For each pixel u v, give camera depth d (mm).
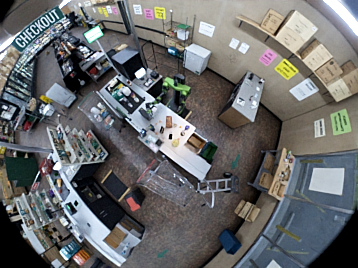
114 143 2463
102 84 3209
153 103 1698
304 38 832
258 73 2441
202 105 3056
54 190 1059
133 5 2714
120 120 2729
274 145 2641
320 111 1414
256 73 2489
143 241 1450
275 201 1413
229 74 3223
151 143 1588
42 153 1933
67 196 1100
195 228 1707
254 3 1148
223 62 2997
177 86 1820
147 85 2178
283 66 1749
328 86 898
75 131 1846
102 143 2427
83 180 1618
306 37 792
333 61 611
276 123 2967
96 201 1417
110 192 1938
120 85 2150
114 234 1026
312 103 1623
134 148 2461
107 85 2180
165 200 2005
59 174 1249
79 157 1439
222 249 1312
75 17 5693
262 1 1015
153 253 1293
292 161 1572
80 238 670
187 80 3406
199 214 1879
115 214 1464
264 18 1211
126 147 2453
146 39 4253
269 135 2775
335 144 755
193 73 3556
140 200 1735
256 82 2426
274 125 2931
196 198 2056
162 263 1139
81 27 6295
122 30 4569
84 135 2055
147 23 3314
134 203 1548
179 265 1126
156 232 1613
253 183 2016
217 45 2628
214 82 3451
